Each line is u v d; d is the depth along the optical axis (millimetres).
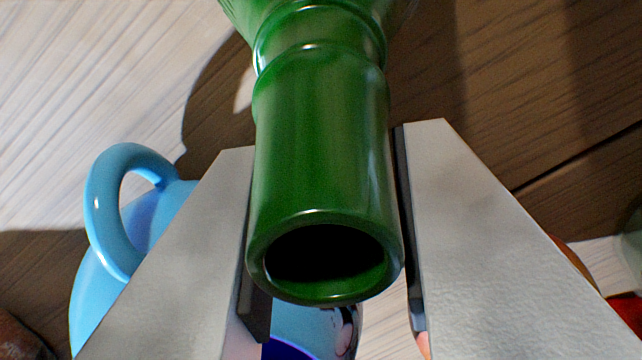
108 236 154
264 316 82
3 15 163
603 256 250
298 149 68
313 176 65
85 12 163
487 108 189
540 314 64
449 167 83
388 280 70
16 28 166
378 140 74
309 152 68
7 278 254
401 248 65
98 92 183
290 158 68
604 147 205
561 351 61
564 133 198
